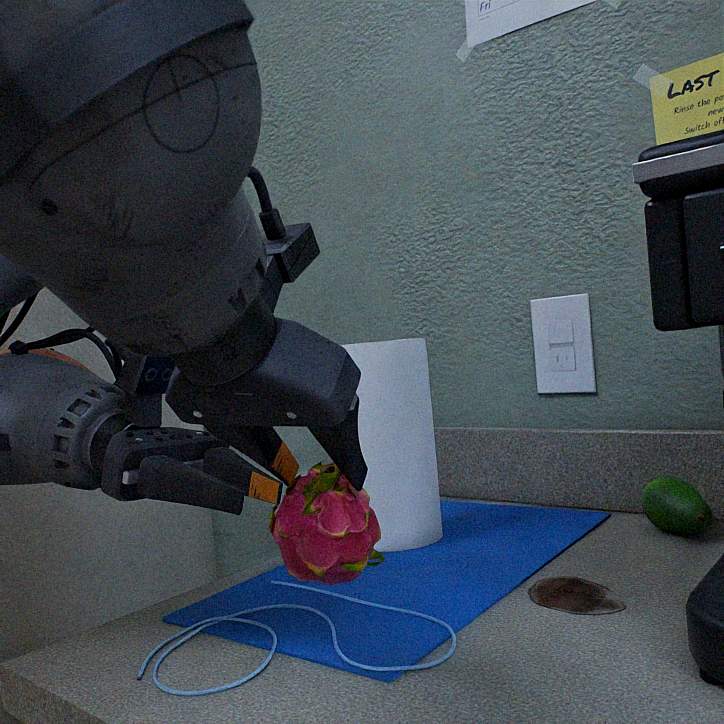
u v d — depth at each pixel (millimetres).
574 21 867
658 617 543
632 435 838
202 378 382
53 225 259
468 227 986
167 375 620
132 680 515
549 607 581
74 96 211
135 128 231
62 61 209
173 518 1352
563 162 890
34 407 628
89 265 292
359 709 445
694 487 797
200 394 412
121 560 1265
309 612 611
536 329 925
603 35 846
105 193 238
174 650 562
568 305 894
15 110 214
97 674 530
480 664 492
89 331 689
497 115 945
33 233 267
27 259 289
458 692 456
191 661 539
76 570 1201
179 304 320
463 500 988
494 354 974
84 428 614
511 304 951
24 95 210
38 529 1156
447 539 795
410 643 530
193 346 346
